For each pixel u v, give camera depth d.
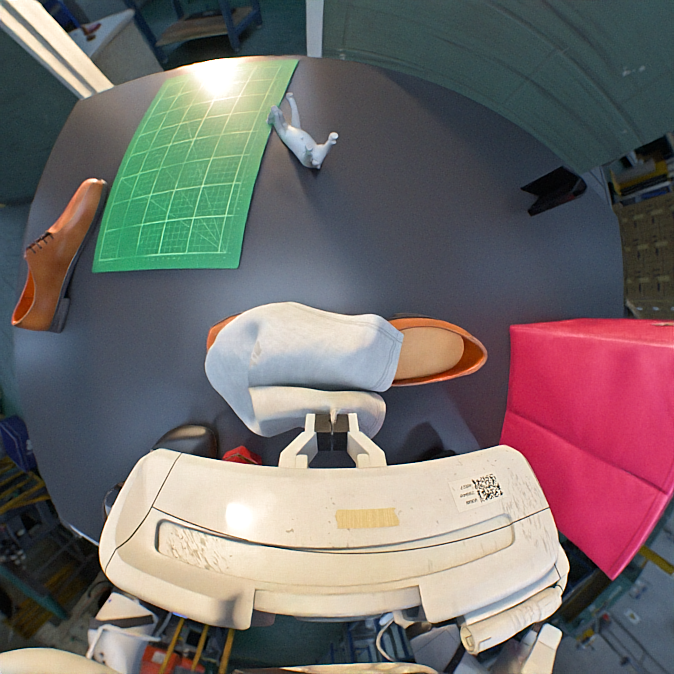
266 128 0.248
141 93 0.199
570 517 0.141
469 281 0.297
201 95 0.222
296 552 0.059
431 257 0.289
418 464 0.096
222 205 0.255
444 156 0.279
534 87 0.204
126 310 0.252
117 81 0.329
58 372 0.236
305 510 0.074
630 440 0.096
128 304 0.252
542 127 0.295
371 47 0.248
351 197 0.273
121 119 0.202
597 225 0.327
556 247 0.312
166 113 0.218
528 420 0.265
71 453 0.248
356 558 0.058
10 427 0.676
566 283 0.320
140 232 0.242
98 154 0.206
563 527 0.145
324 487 0.085
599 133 0.201
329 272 0.279
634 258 1.029
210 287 0.265
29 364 0.218
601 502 0.108
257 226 0.265
